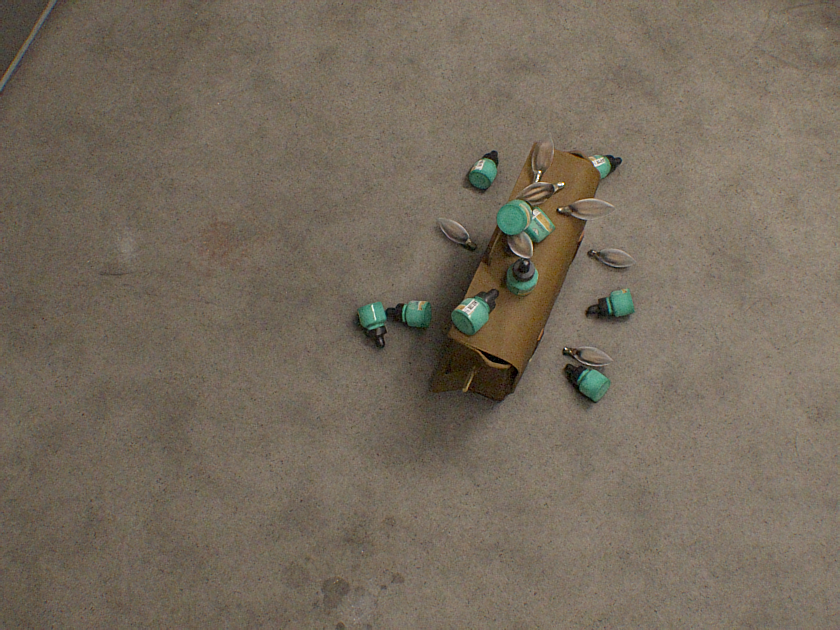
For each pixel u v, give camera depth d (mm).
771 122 1940
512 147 1926
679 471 1696
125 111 1964
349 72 1991
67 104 1971
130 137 1942
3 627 1616
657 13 2035
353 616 1616
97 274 1838
